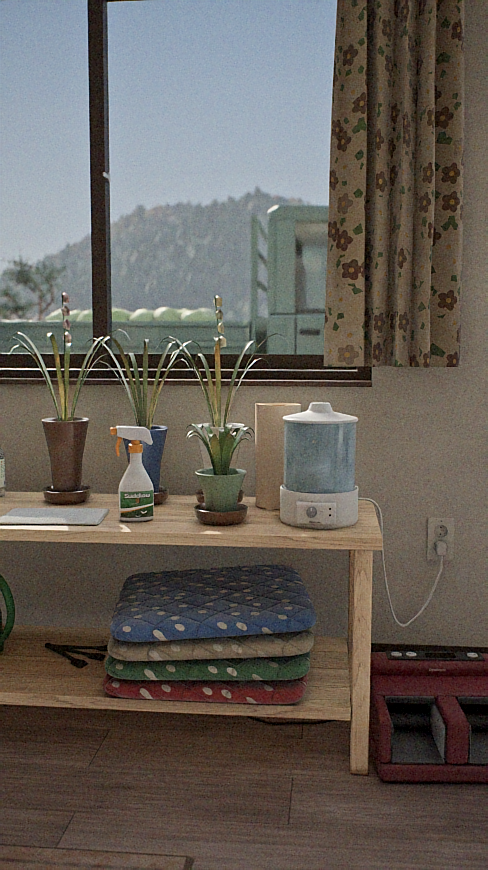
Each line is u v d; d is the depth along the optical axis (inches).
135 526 74.59
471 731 77.10
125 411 94.29
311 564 94.10
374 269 85.27
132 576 87.62
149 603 77.50
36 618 98.05
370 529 73.64
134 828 65.03
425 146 83.42
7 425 95.83
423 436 91.31
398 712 77.03
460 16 81.94
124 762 75.35
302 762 75.46
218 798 69.40
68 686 76.84
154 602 77.73
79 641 88.54
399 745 74.38
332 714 72.50
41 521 75.20
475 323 89.46
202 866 60.30
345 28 84.54
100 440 94.94
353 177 84.17
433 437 91.22
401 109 84.33
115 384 92.88
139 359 97.64
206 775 73.12
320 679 78.64
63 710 86.04
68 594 97.34
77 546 96.59
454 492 91.64
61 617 97.73
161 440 84.07
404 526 92.59
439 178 85.67
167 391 93.57
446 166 85.03
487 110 86.99
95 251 95.10
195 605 76.23
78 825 65.41
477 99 86.97
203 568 95.39
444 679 79.07
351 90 84.00
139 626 72.07
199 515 75.23
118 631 72.10
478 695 75.87
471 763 71.22
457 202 84.80
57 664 82.12
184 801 68.93
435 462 91.49
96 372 96.14
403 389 90.97
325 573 94.05
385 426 91.60
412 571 93.05
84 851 61.70
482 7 85.94
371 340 86.36
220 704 73.41
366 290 87.23
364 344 88.18
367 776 73.02
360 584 71.37
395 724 76.25
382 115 83.65
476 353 89.79
